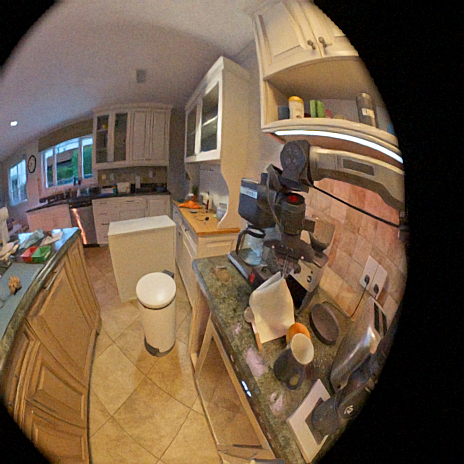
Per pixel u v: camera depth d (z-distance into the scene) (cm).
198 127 132.7
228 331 34.3
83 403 36.7
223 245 122.6
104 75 92.8
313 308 32.1
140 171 272.2
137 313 136.4
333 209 35.7
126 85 130.0
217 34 51.0
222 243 122.4
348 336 11.3
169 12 31.2
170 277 102.8
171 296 86.5
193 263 64.5
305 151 14.0
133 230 129.2
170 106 210.8
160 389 73.4
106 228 231.9
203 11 29.4
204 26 44.6
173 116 249.8
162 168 283.6
